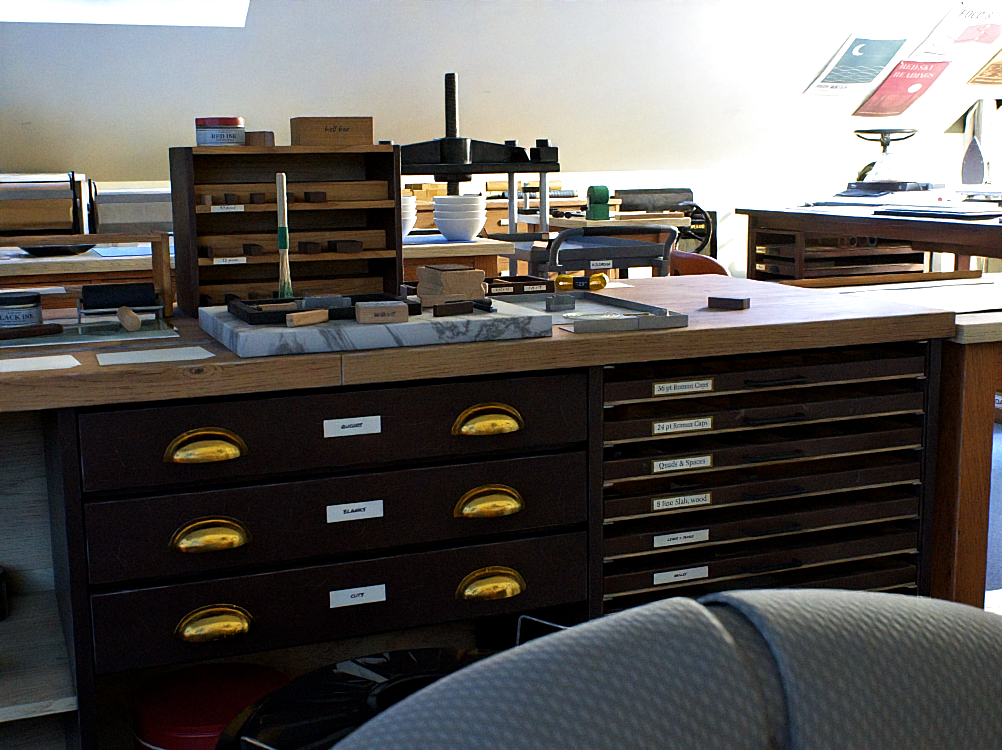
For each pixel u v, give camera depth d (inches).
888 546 80.66
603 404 71.84
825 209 245.70
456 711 22.23
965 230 208.59
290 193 79.87
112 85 233.53
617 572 74.20
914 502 80.90
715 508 82.92
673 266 136.12
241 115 250.14
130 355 64.56
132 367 61.17
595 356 69.55
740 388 74.92
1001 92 307.63
